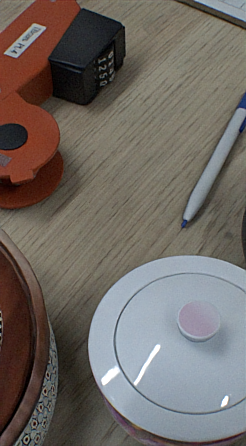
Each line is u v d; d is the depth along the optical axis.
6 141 0.491
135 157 0.535
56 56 0.538
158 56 0.598
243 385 0.355
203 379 0.354
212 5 0.634
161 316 0.373
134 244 0.492
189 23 0.624
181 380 0.354
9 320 0.379
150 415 0.349
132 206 0.510
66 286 0.472
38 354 0.373
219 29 0.620
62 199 0.512
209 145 0.543
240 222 0.503
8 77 0.530
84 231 0.497
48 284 0.473
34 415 0.378
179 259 0.402
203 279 0.391
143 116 0.559
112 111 0.561
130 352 0.365
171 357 0.359
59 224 0.500
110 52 0.547
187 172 0.528
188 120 0.557
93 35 0.551
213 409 0.350
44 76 0.542
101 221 0.502
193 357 0.359
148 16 0.628
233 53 0.603
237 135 0.541
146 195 0.515
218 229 0.500
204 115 0.560
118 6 0.636
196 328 0.351
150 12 0.632
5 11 0.631
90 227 0.499
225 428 0.346
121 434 0.416
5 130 0.497
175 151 0.539
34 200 0.502
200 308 0.357
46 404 0.387
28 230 0.497
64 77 0.545
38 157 0.483
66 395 0.429
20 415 0.353
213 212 0.508
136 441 0.413
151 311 0.376
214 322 0.353
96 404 0.426
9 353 0.369
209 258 0.403
